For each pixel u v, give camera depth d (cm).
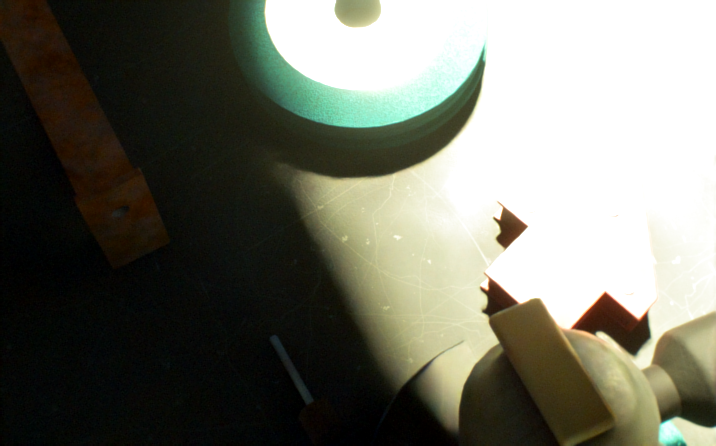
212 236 42.5
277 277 41.8
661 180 43.7
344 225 42.8
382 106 42.6
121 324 40.9
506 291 39.9
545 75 45.9
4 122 44.7
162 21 46.9
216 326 40.9
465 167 43.9
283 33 43.8
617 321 40.9
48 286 41.6
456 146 44.3
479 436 30.1
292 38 43.7
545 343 30.2
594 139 44.5
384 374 40.2
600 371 30.2
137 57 46.1
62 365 40.2
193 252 42.2
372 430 39.3
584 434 28.6
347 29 43.9
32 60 45.7
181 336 40.8
